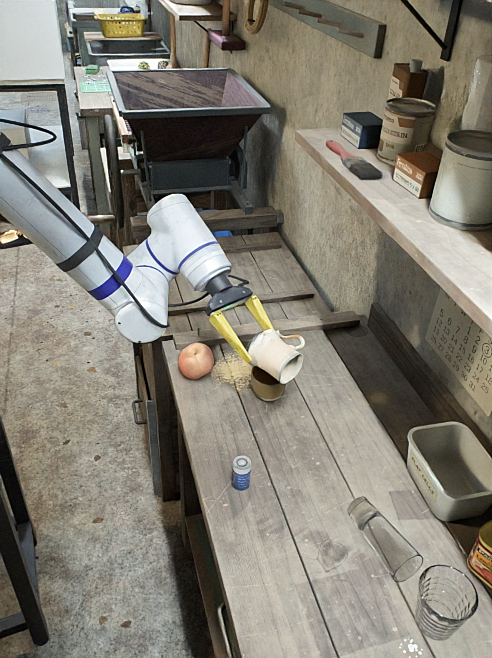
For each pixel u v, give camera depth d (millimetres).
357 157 1031
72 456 2121
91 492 1998
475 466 1073
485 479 1046
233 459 1119
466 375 1136
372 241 1454
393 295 1385
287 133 1947
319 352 1398
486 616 892
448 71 1076
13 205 945
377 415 1237
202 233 1178
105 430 2231
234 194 2141
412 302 1305
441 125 1118
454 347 1163
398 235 838
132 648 1591
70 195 3936
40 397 2360
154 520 1920
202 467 1100
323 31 1526
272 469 1104
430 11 1106
